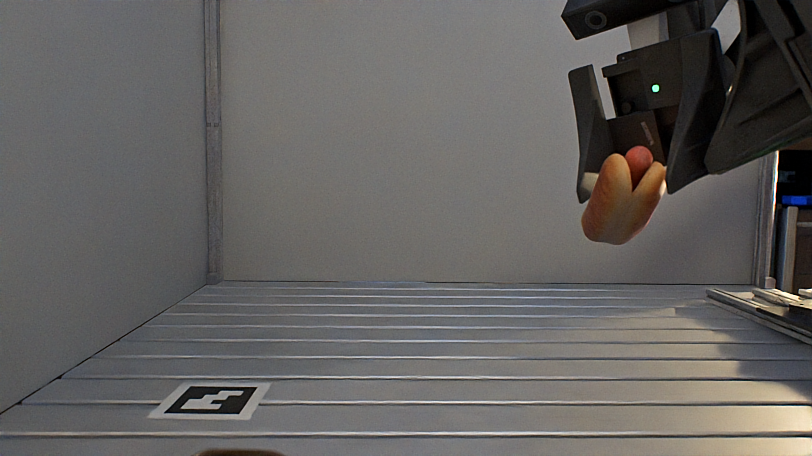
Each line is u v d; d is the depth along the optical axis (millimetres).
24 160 493
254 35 989
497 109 1013
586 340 691
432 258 1034
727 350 659
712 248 1048
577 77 511
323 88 1001
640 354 640
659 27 482
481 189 1025
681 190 1037
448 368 586
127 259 690
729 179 1038
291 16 988
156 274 777
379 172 1017
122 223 676
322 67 997
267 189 1013
